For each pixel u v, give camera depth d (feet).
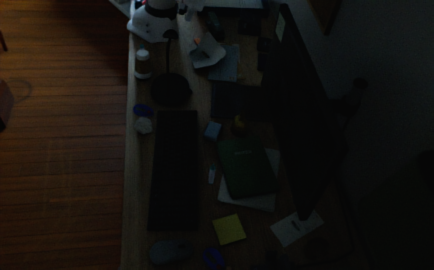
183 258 3.147
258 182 3.680
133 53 4.865
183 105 4.360
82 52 8.466
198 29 5.340
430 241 1.810
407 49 2.817
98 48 8.610
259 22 5.361
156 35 4.986
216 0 5.808
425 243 1.836
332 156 2.424
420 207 1.857
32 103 7.356
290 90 3.153
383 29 3.106
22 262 5.412
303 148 2.914
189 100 4.422
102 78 7.997
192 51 4.917
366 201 2.312
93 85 7.837
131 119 4.146
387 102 3.090
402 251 1.973
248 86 4.634
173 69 4.743
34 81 7.742
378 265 2.152
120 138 7.022
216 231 3.362
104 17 9.393
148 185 3.632
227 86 4.596
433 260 1.839
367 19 3.337
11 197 6.041
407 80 2.830
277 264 3.157
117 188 6.339
